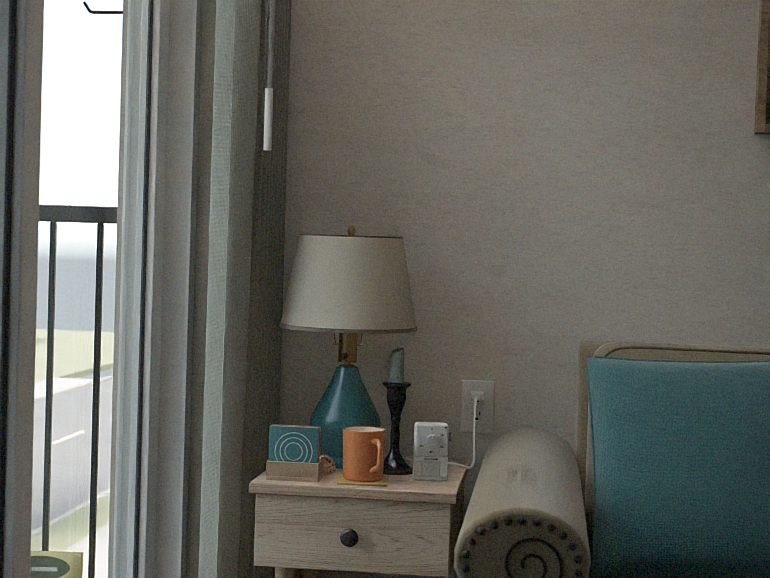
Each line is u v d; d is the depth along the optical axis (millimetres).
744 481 2438
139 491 2834
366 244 2741
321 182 3031
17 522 2002
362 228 3024
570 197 2970
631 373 2568
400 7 3001
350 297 2720
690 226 2942
